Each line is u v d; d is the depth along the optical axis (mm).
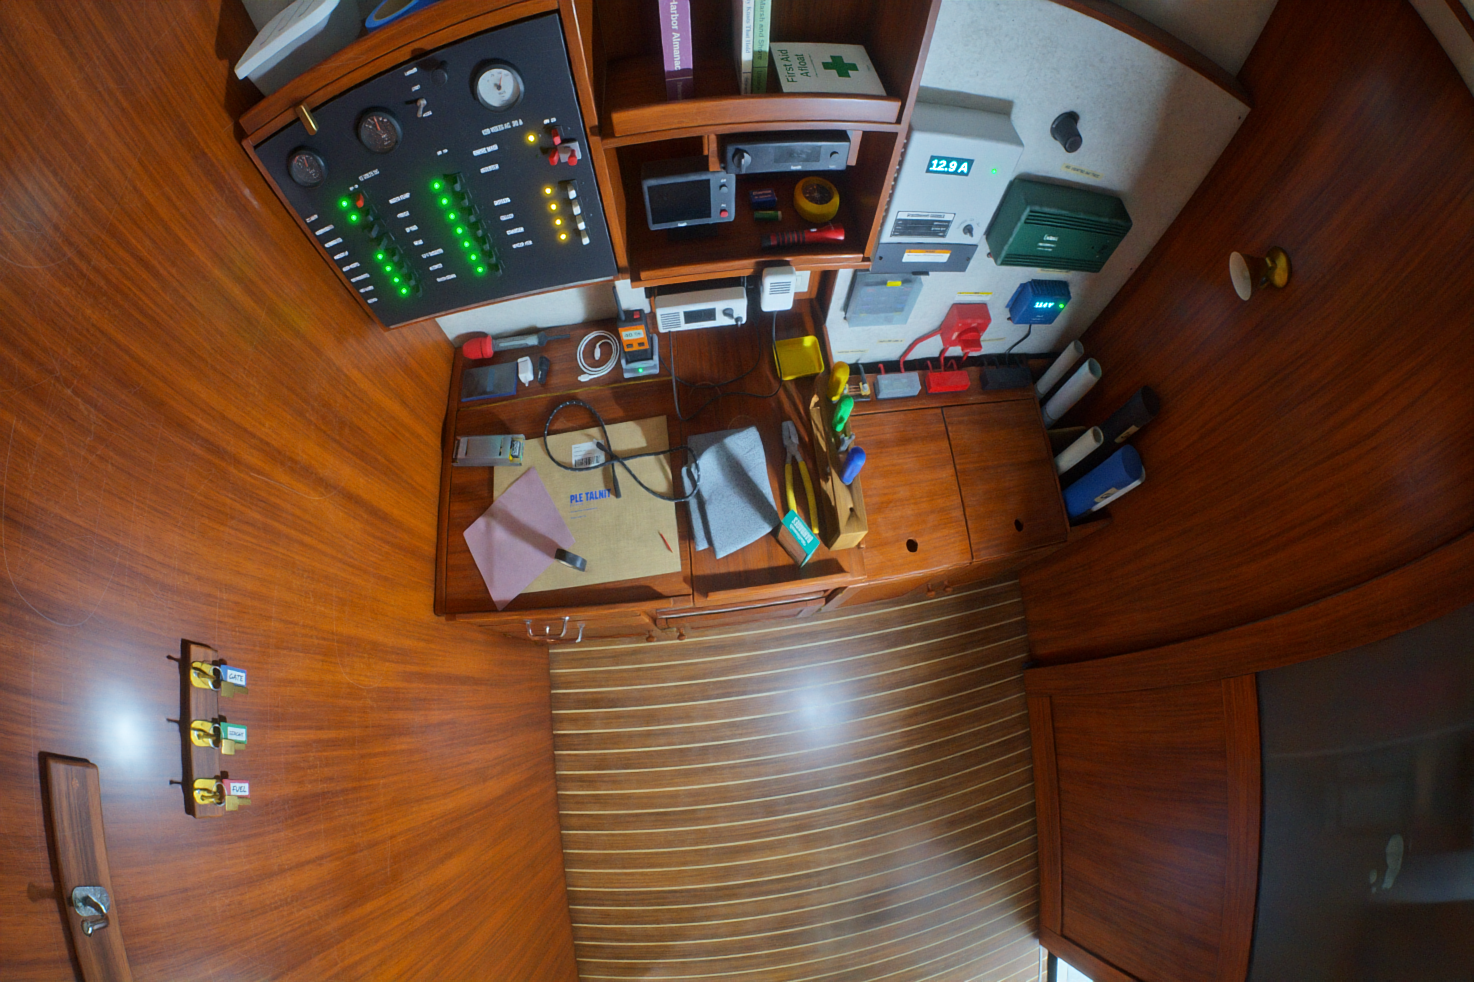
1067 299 1058
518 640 1457
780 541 1025
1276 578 604
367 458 790
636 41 613
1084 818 1208
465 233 670
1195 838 712
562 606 993
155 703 267
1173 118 588
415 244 660
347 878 523
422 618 933
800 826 1541
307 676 558
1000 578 1784
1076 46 527
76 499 189
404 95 451
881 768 1594
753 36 522
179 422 354
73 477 186
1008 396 1328
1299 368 520
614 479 1055
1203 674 781
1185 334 861
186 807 271
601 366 1155
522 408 1126
